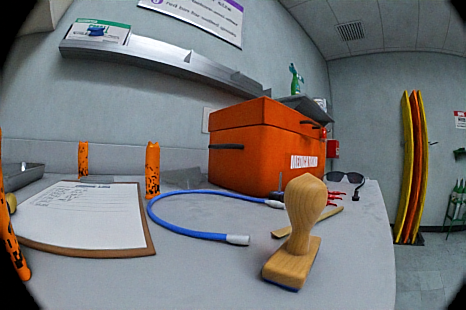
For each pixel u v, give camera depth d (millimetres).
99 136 365
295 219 95
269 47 1001
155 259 94
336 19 1229
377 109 1673
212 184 434
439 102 863
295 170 394
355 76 1878
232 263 107
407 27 725
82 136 319
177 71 512
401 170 1403
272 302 65
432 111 988
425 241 765
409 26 685
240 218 206
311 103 965
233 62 763
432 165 1018
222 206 253
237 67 785
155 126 511
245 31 820
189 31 563
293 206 93
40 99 168
